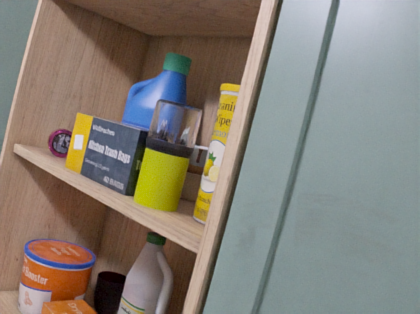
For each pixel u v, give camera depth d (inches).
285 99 17.77
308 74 17.17
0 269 39.30
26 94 37.97
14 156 38.33
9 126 37.52
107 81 43.59
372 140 15.29
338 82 16.55
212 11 31.27
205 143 38.16
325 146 16.56
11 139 37.82
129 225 43.80
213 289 18.88
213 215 19.52
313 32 17.27
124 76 44.87
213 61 38.97
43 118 39.60
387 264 14.23
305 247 16.50
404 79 14.75
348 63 16.36
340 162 16.03
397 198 14.36
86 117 31.35
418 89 14.36
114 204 26.11
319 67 17.11
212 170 24.50
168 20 37.29
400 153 14.51
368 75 15.73
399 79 14.88
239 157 19.37
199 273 19.58
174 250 38.86
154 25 40.58
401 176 14.37
